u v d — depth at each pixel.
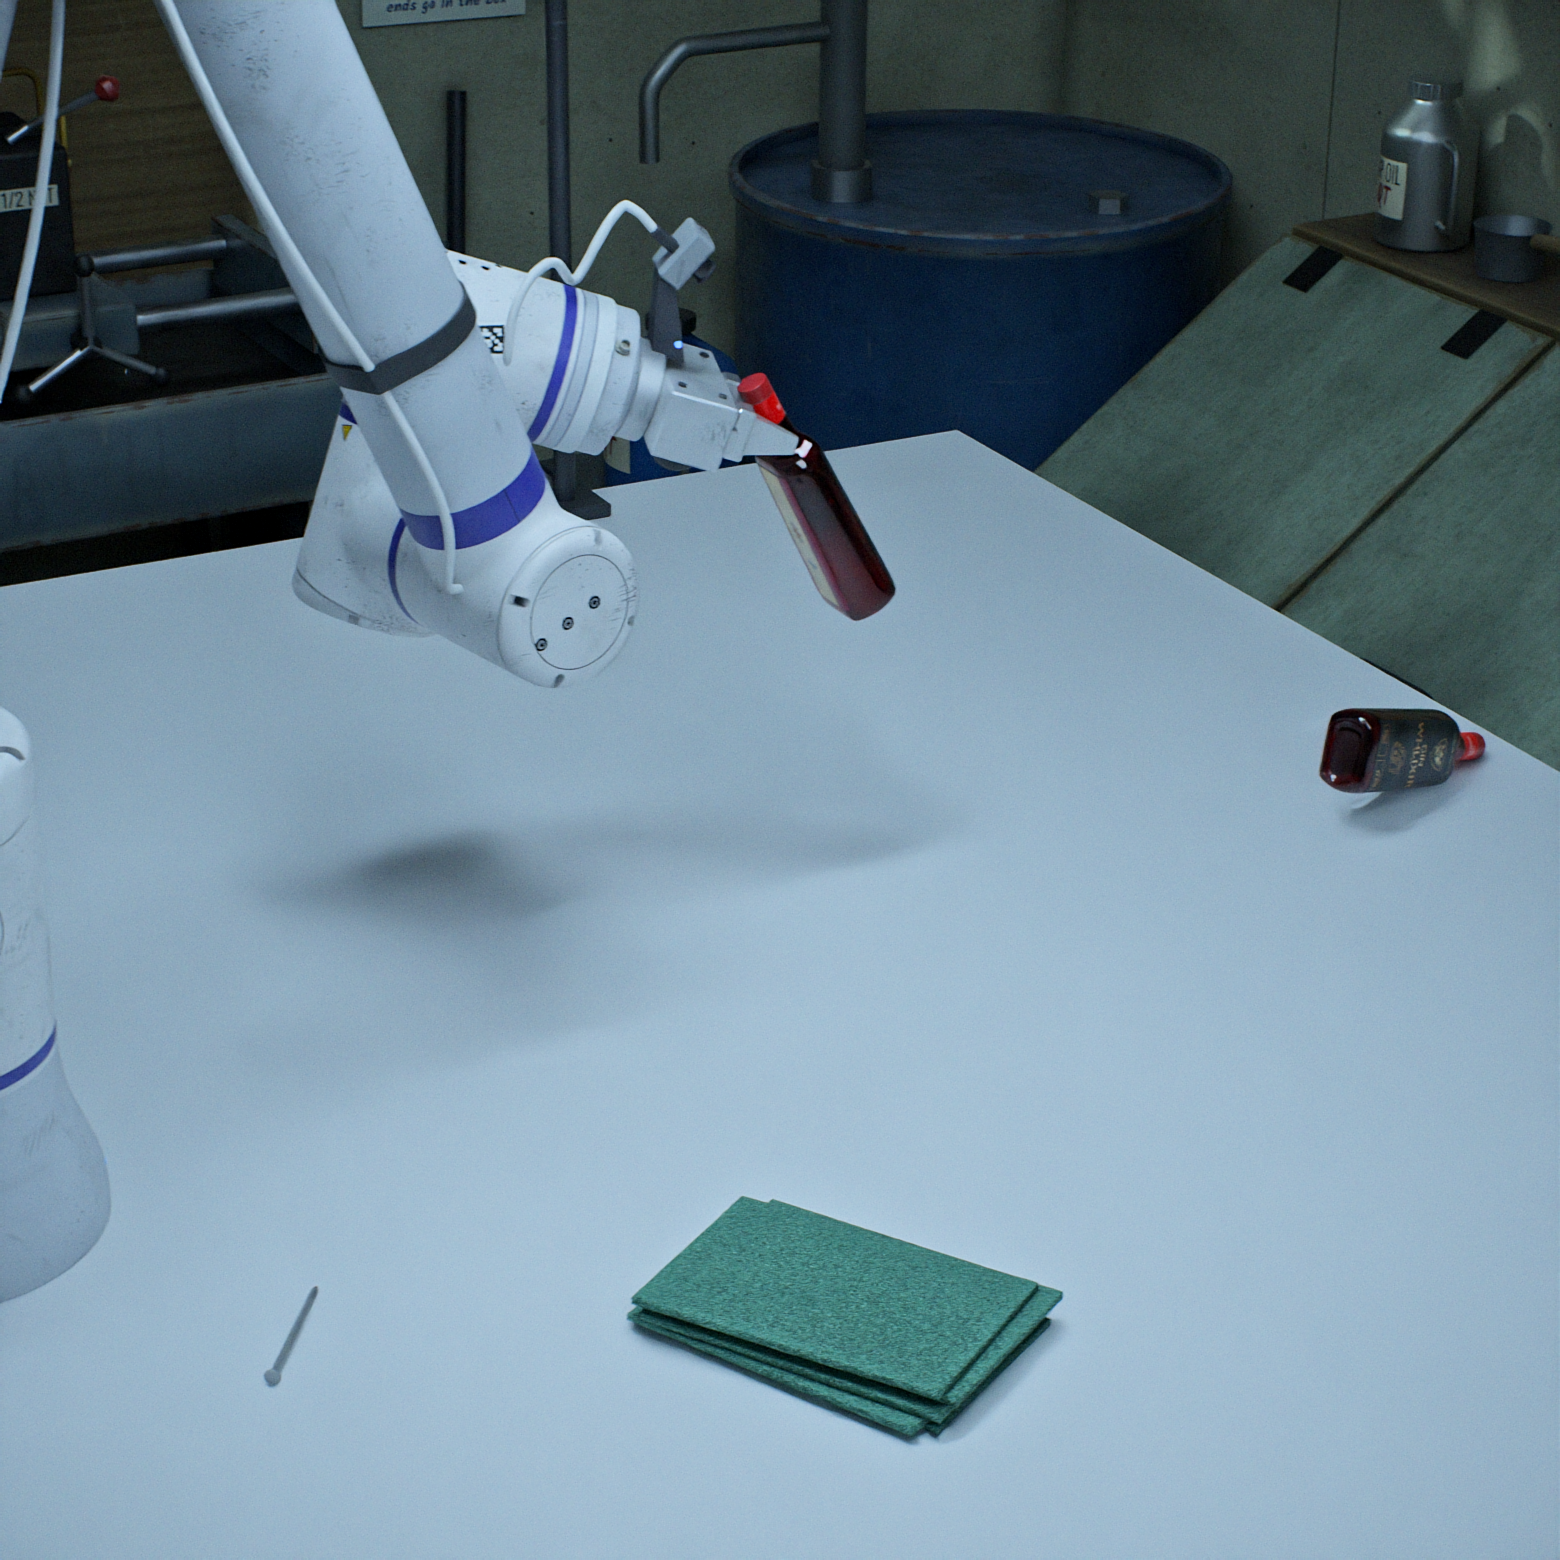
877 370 3.757
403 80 3.906
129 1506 1.653
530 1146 1.963
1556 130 3.570
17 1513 1.647
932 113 4.163
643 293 4.161
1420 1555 1.628
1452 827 2.364
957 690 2.575
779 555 2.829
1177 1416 1.729
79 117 3.726
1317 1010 2.122
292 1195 1.912
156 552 3.970
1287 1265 1.857
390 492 2.007
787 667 2.612
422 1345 1.780
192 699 2.545
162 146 3.784
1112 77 4.249
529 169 4.025
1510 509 3.235
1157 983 2.152
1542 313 3.419
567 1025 2.094
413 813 2.368
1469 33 3.659
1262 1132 1.986
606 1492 1.667
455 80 3.937
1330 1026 2.103
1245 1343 1.789
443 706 2.538
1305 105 3.927
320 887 2.263
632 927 2.215
